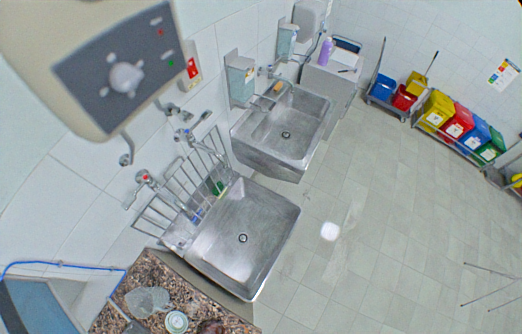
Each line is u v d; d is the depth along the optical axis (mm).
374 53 2132
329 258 1525
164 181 712
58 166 319
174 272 715
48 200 318
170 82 290
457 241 1469
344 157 2024
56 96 150
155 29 205
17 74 114
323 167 1967
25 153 245
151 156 587
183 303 654
